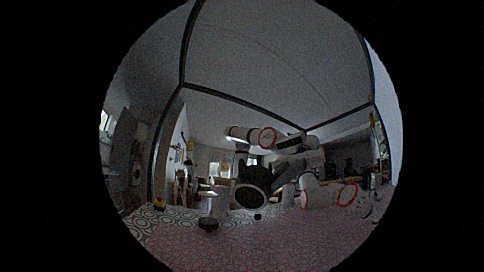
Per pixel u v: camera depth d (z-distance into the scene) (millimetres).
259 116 2314
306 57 825
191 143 3481
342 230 159
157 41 351
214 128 3041
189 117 2383
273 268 94
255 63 1050
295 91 1458
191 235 215
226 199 498
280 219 472
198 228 287
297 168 191
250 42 380
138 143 2046
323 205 212
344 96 1217
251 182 153
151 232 96
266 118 2378
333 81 1028
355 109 691
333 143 3399
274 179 185
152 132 1278
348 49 396
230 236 283
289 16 350
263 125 2730
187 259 77
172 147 1492
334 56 631
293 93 1511
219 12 324
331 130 2610
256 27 556
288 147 258
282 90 1485
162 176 1213
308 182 302
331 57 669
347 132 2414
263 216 539
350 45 317
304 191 264
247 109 2075
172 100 547
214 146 5205
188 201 1750
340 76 880
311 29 423
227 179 2022
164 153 1351
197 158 4703
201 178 4130
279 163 256
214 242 217
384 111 243
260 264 118
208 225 269
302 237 238
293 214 524
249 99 1771
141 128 2264
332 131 2666
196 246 159
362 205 93
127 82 585
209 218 330
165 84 1176
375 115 741
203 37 611
